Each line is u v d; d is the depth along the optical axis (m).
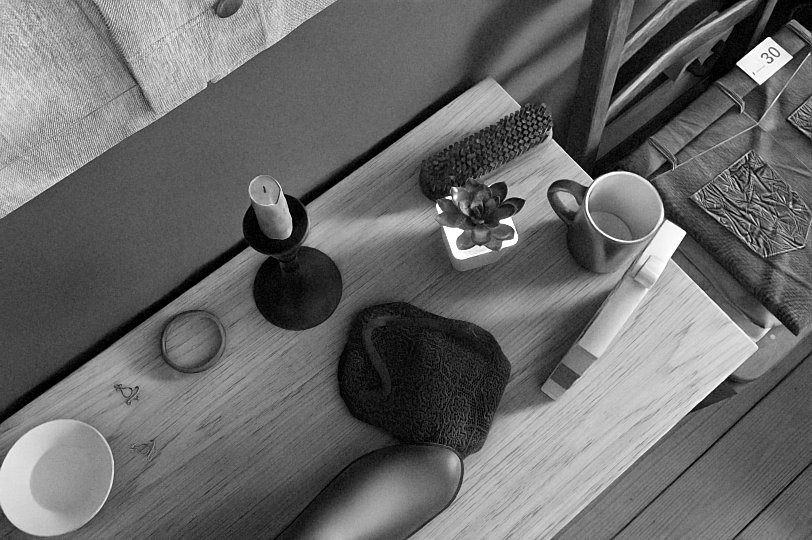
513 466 0.796
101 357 0.826
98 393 0.813
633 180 0.809
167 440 0.798
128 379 0.819
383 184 0.900
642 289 0.654
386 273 0.863
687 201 1.051
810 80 1.120
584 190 0.808
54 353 0.802
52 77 0.407
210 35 0.445
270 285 0.840
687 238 1.105
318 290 0.837
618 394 0.823
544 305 0.854
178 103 0.486
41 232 0.632
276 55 0.660
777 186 1.058
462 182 0.885
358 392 0.802
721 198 1.050
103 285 0.762
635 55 1.377
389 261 0.868
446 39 0.846
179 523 0.772
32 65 0.391
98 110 0.448
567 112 1.368
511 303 0.854
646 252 0.671
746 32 1.241
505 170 0.897
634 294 0.654
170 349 0.830
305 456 0.796
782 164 1.072
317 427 0.806
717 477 1.540
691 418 1.578
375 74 0.800
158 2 0.398
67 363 0.838
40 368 0.806
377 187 0.898
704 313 0.855
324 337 0.838
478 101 0.939
